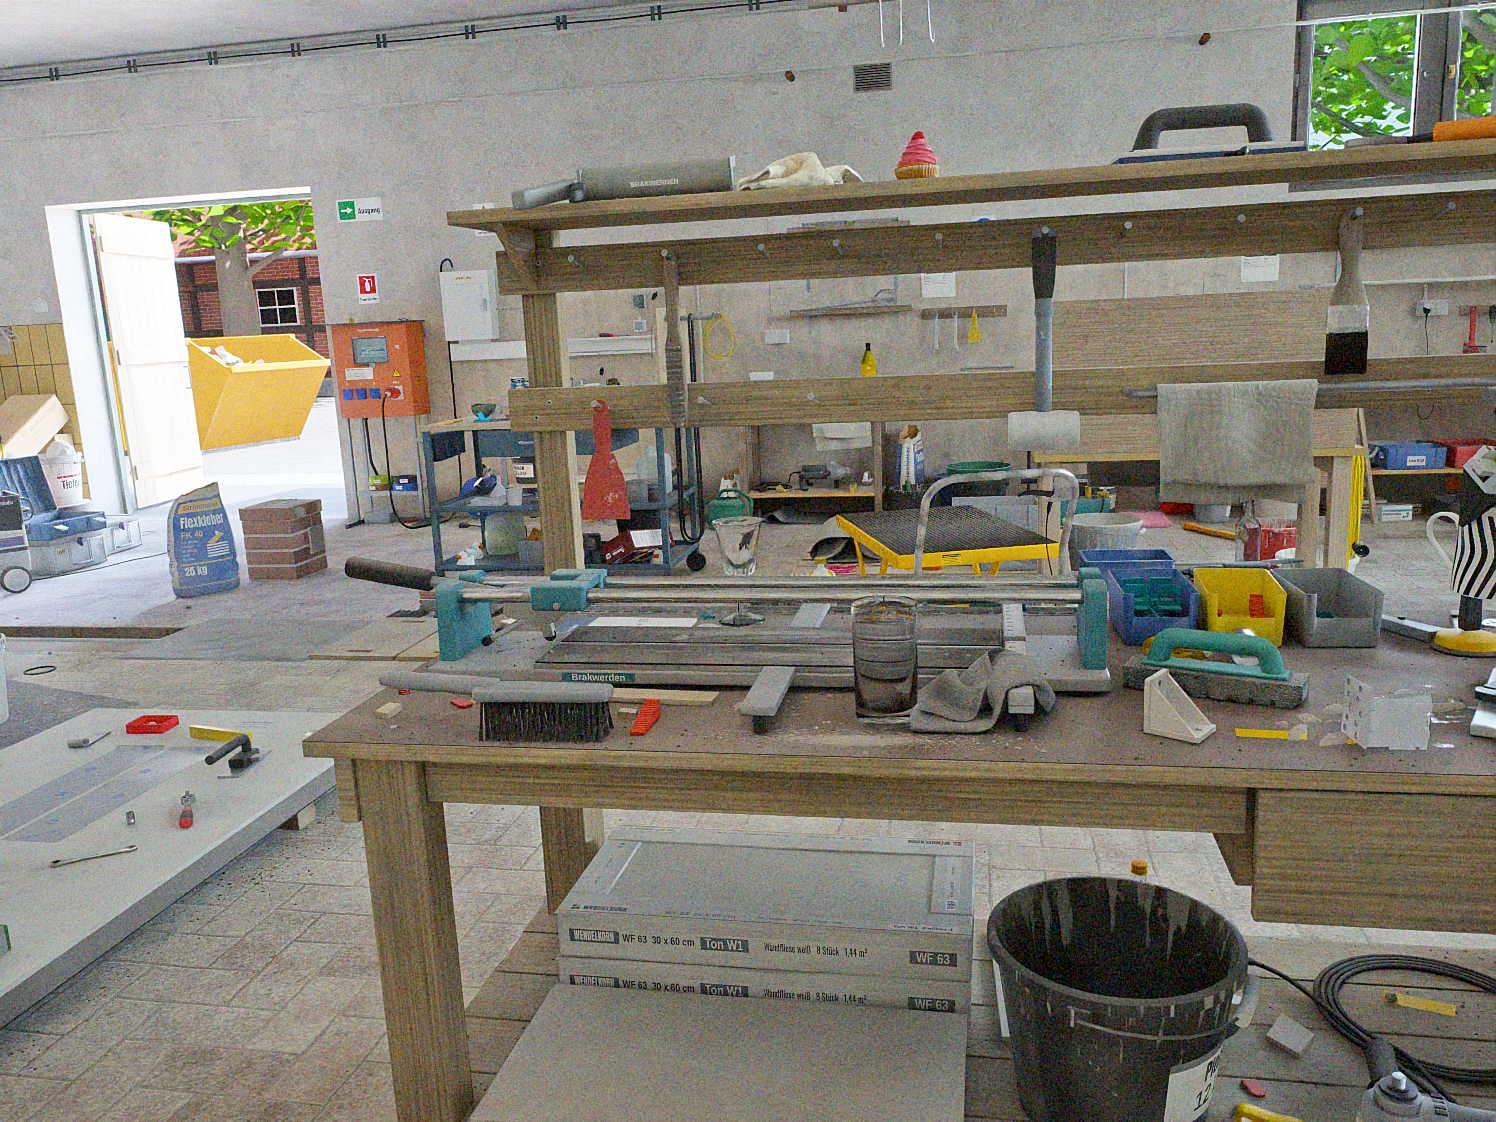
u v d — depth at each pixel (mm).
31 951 2233
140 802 2948
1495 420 6821
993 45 6935
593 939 1720
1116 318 3905
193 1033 2183
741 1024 1604
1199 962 1481
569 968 1735
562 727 1328
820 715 1377
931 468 7514
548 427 1899
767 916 1682
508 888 2693
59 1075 2076
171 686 4428
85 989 2352
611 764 1300
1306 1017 1627
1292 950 1795
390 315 8020
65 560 6796
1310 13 6698
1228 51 6701
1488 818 1133
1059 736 1274
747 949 1672
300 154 7911
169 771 3151
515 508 5563
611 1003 1668
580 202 1667
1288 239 1631
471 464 8128
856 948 1637
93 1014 2262
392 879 1417
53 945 2251
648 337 7638
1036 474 2893
